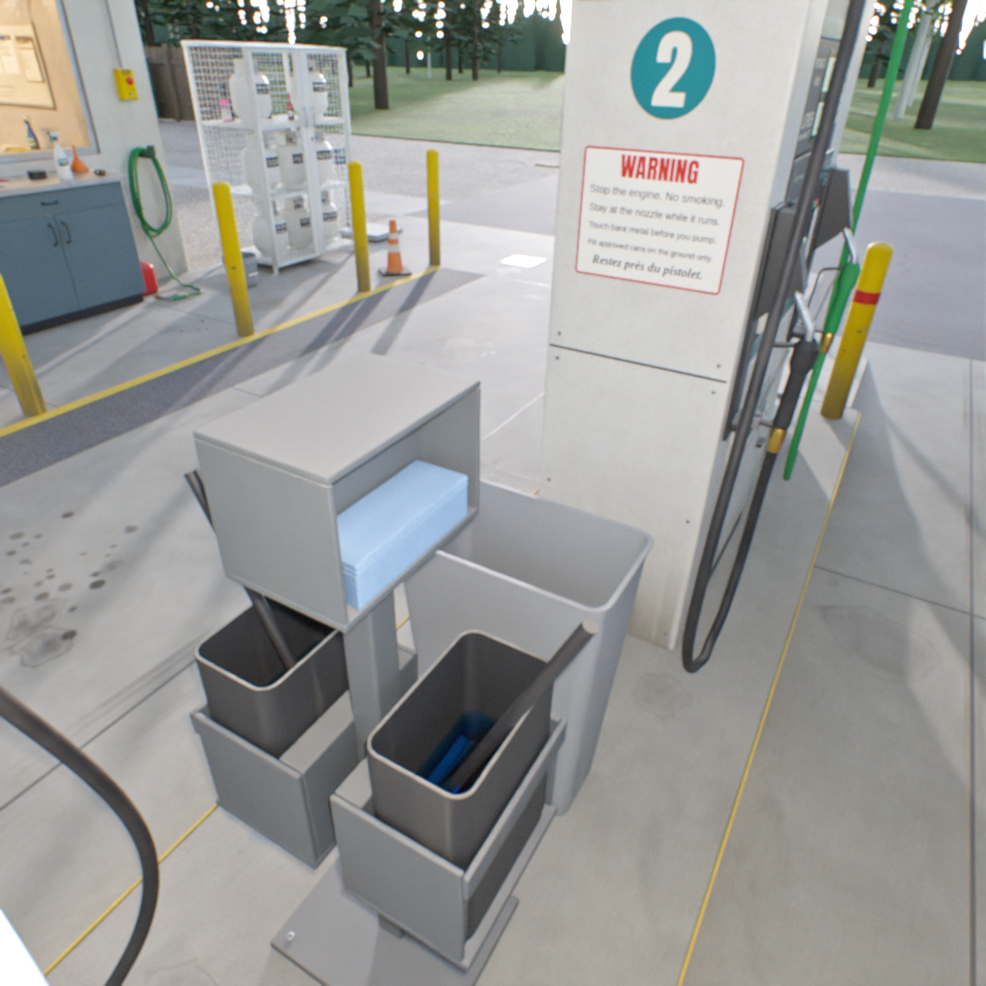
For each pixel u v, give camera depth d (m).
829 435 3.490
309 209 6.344
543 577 1.676
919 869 1.738
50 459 3.383
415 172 11.821
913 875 1.725
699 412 1.794
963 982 1.526
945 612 2.558
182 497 3.118
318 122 6.173
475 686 1.200
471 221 8.420
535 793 1.161
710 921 1.624
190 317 5.212
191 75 5.729
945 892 1.691
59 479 3.228
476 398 0.934
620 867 1.606
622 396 1.885
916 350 4.901
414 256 6.911
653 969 1.427
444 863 0.943
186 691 2.177
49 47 5.708
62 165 4.931
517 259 6.886
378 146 15.020
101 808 1.837
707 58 1.440
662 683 2.082
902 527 3.022
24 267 4.629
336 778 1.149
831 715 2.144
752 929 1.611
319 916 1.484
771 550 2.659
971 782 1.952
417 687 1.038
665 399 1.826
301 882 1.564
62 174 4.688
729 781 1.803
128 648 2.328
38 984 0.373
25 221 4.558
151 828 1.792
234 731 1.125
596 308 1.810
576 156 1.663
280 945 1.434
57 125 6.087
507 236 7.756
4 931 0.346
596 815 1.715
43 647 2.324
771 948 1.577
